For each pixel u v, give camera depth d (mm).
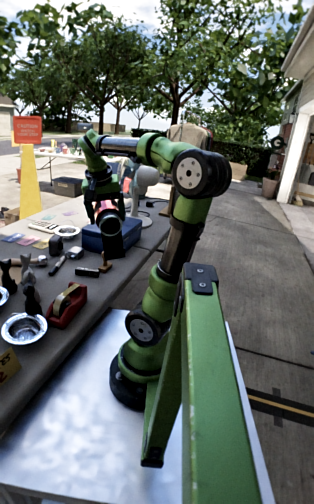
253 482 88
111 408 561
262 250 3184
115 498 399
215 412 116
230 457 97
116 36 10010
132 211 1412
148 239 1260
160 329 490
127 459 462
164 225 1457
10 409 456
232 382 133
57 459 446
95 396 584
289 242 3566
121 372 571
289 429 1146
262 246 3305
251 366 1513
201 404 120
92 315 740
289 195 5864
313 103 4048
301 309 2100
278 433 1127
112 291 855
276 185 6029
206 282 221
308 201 6205
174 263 442
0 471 411
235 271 2613
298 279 2586
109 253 783
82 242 1085
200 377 135
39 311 685
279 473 962
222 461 96
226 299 2153
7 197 4164
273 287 2395
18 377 519
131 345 536
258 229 3919
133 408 566
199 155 352
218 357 149
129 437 503
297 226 4359
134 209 1405
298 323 1925
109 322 829
